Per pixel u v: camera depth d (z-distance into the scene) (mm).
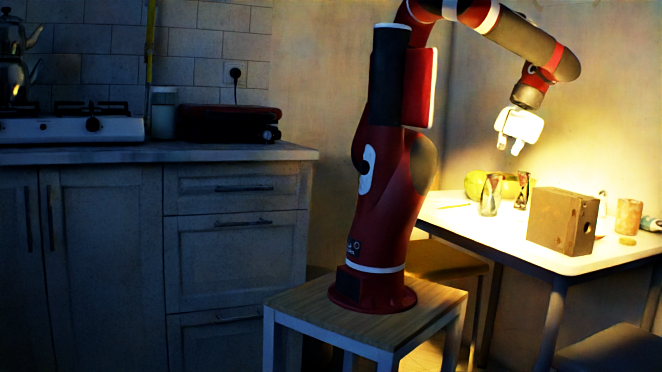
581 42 1675
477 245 1351
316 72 2024
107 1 1604
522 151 1965
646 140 1474
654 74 1428
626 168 1548
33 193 1179
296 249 1564
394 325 1047
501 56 2035
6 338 1200
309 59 1999
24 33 1271
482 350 2050
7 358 1208
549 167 1847
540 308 1895
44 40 1531
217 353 1507
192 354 1472
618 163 1575
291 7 1921
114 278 1321
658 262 1353
